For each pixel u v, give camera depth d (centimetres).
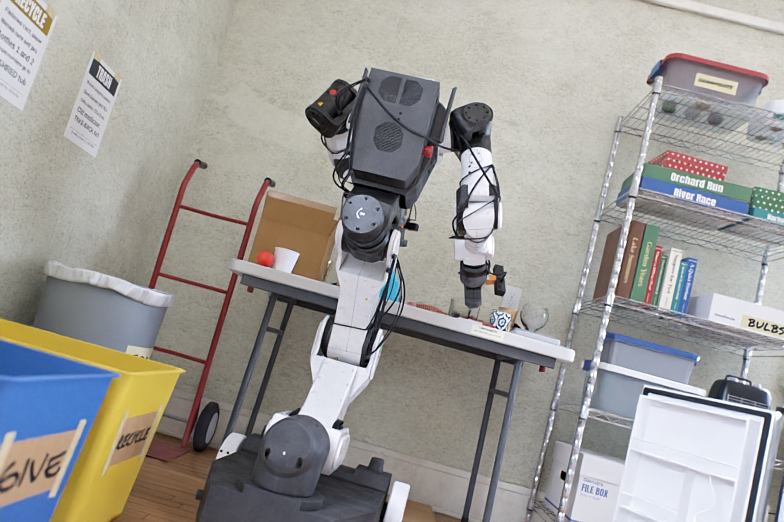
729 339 264.9
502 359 277.1
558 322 286.5
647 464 192.0
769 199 252.1
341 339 200.4
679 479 182.5
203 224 294.9
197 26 273.8
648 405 196.3
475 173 184.9
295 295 227.9
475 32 305.5
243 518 151.0
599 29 304.8
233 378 285.3
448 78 302.6
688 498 178.1
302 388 284.3
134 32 224.9
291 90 303.0
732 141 296.5
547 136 298.1
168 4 243.7
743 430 171.9
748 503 164.9
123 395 139.0
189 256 293.0
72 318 185.1
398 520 191.4
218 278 291.5
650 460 191.6
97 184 227.3
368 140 182.9
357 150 183.3
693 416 184.5
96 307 186.1
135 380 142.3
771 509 274.5
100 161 225.2
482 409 281.9
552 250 290.9
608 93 300.5
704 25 304.3
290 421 155.7
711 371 282.7
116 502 158.9
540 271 289.7
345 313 199.5
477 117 189.9
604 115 299.1
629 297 245.2
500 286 214.3
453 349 285.6
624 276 245.4
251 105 302.3
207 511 152.0
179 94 274.0
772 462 166.3
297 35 306.6
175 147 284.2
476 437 280.4
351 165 182.9
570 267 289.8
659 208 261.7
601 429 280.0
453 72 303.0
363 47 305.3
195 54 279.3
